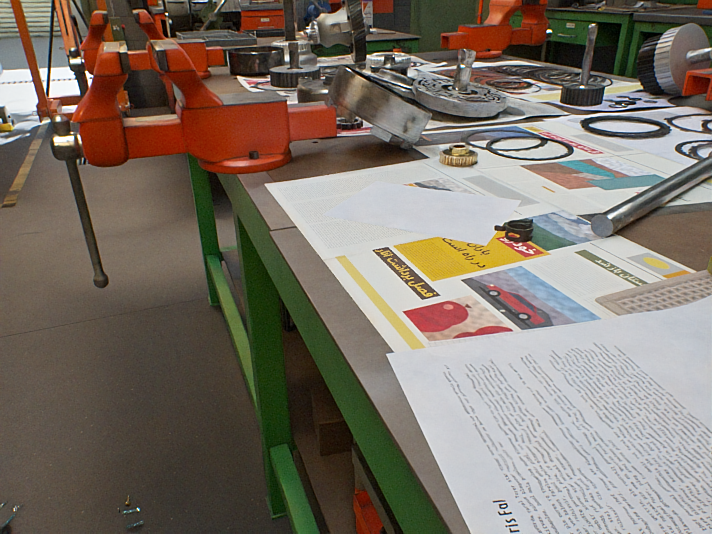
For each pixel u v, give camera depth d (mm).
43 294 2329
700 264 584
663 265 584
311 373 1470
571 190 786
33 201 3306
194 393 1753
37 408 1713
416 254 619
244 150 895
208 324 2099
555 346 461
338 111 911
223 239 2777
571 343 464
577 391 412
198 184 2008
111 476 1472
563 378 425
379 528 965
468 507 324
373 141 1043
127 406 1708
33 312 2205
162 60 779
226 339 2009
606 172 850
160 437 1590
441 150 978
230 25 3756
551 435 374
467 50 1182
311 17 3939
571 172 855
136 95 5547
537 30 2030
